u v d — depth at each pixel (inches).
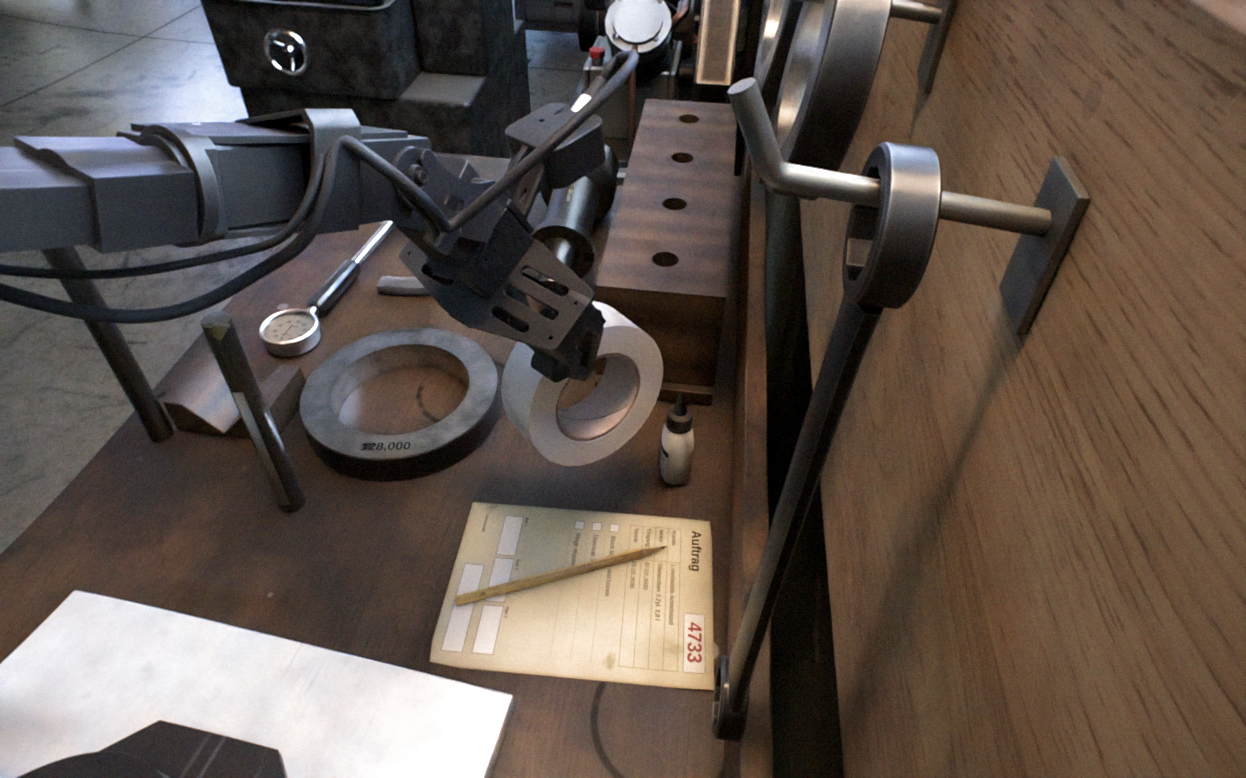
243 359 22.03
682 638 22.80
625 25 59.85
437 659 22.27
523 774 19.99
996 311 10.05
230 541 25.27
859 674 15.05
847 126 13.06
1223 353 5.80
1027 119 9.73
